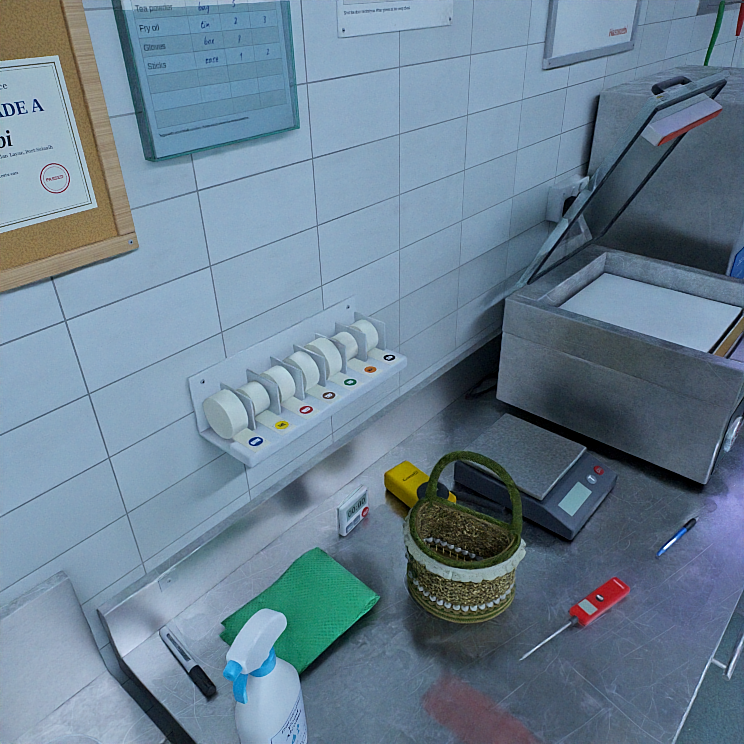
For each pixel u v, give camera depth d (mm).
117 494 851
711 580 1028
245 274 892
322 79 879
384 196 1065
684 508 1165
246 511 1041
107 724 848
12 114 595
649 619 969
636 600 998
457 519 1112
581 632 952
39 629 802
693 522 1124
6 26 569
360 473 1264
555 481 1140
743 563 1056
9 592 776
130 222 716
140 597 917
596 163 1581
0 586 764
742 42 2318
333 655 928
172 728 1028
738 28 2074
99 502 833
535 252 1585
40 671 825
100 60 649
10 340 675
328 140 926
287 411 934
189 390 885
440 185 1178
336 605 971
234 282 881
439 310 1326
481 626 964
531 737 823
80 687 887
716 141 1389
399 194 1094
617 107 1493
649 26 1650
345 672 905
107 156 671
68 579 810
